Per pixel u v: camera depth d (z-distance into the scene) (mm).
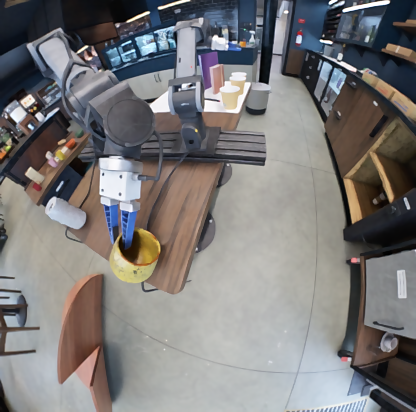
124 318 704
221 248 992
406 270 357
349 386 318
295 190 1210
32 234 1014
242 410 352
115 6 1471
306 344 590
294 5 1536
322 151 1470
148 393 395
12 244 887
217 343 649
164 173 405
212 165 409
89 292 612
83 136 1039
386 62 683
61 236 1027
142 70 1773
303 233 1008
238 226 1072
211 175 390
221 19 2162
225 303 793
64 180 897
